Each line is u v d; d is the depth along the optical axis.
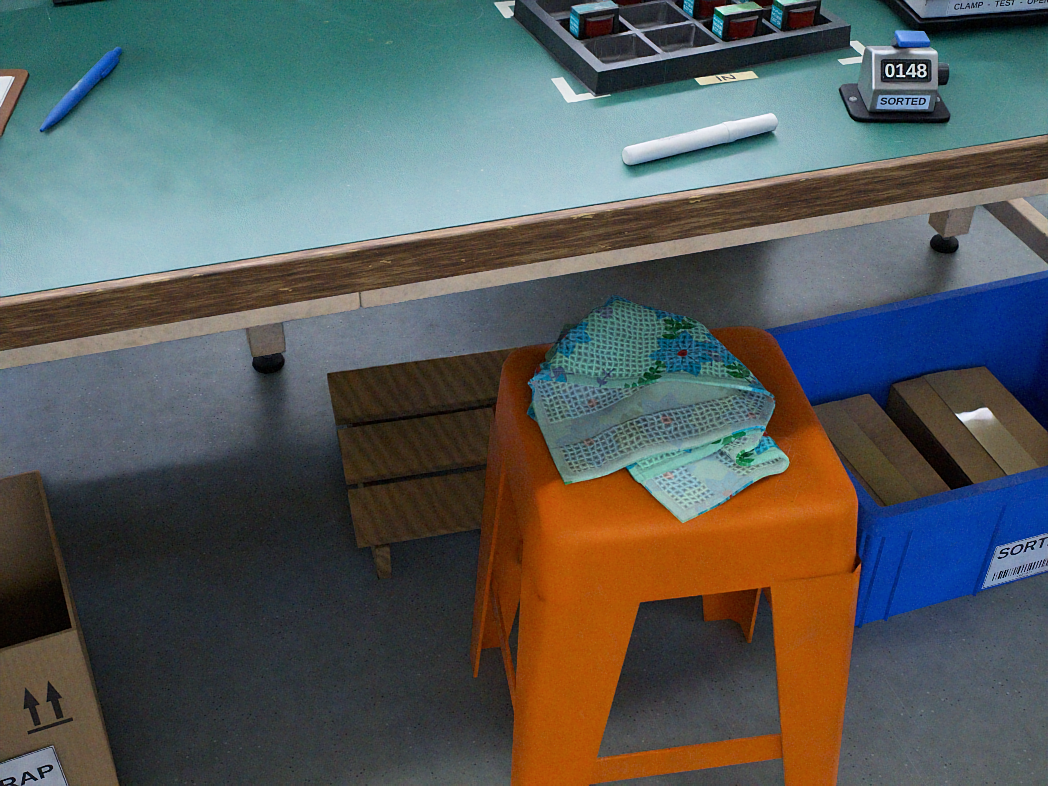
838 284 2.204
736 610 1.620
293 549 1.721
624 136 1.008
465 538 1.740
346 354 2.044
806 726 1.265
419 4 1.196
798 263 2.252
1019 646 1.607
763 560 1.134
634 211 0.932
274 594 1.661
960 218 2.236
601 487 1.139
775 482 1.146
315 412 1.935
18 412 1.929
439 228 0.905
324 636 1.609
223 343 2.062
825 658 1.215
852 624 1.208
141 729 1.501
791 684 1.227
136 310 0.860
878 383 1.869
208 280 0.863
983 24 1.153
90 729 1.328
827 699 1.248
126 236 0.893
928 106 1.029
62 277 0.854
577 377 1.206
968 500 1.518
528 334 2.088
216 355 2.038
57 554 1.320
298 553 1.716
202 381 1.989
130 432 1.897
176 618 1.629
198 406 1.943
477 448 1.727
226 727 1.504
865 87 1.040
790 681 1.225
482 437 1.738
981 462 1.723
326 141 0.997
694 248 1.046
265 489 1.808
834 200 0.980
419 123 1.021
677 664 1.581
